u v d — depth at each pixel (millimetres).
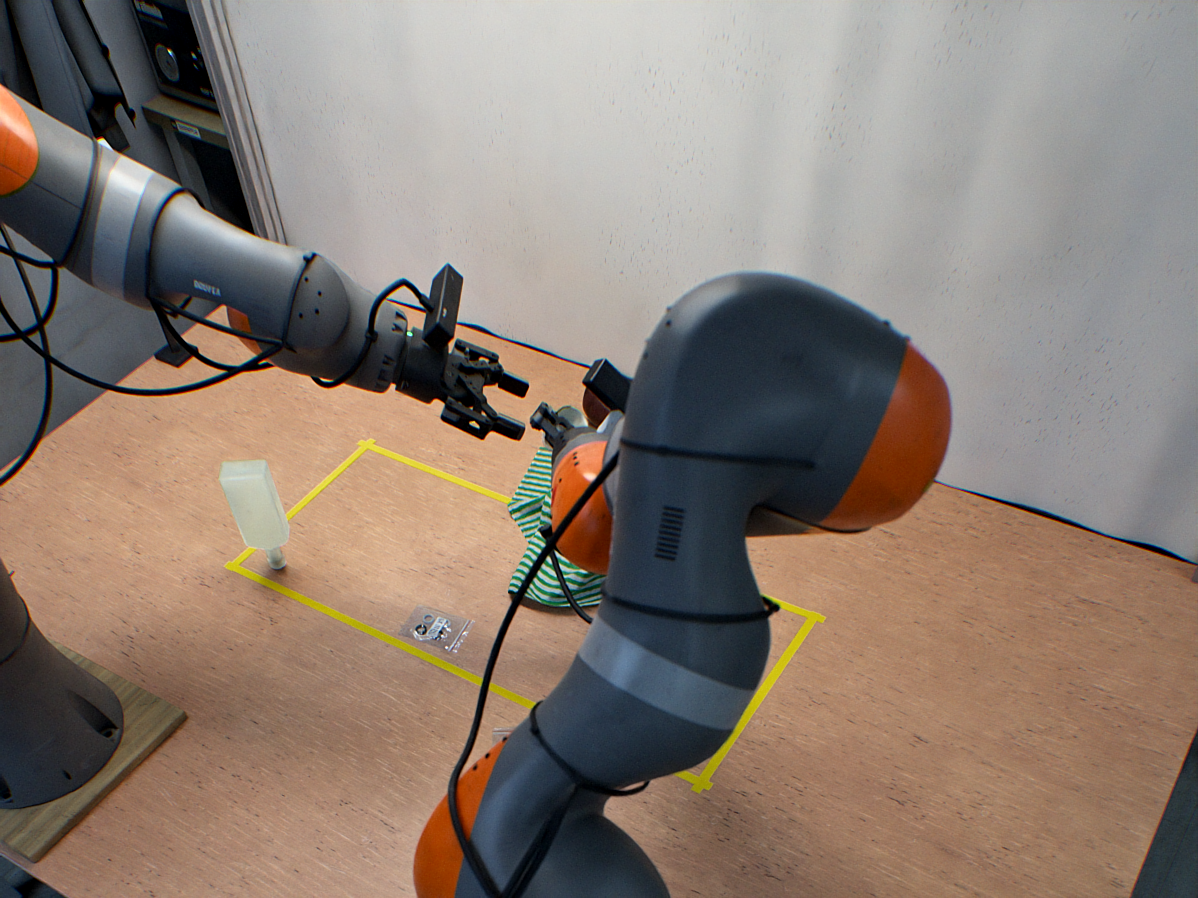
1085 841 1281
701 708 715
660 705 711
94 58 2050
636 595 701
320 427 1817
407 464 1751
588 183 1608
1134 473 1474
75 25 2008
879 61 1281
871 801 1330
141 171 1093
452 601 1571
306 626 1557
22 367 2377
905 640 1475
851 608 1515
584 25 1440
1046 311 1379
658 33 1397
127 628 1573
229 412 1853
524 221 1724
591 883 765
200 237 1088
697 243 1578
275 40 1739
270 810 1374
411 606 1569
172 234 1088
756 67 1357
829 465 657
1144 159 1214
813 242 1478
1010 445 1545
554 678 1475
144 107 2318
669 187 1543
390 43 1623
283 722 1457
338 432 1807
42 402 2456
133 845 1355
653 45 1411
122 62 2273
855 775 1353
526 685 1471
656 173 1539
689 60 1396
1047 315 1382
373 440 1790
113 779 1398
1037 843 1283
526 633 1526
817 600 1528
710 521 669
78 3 2013
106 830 1371
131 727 1444
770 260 1540
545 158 1615
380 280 1996
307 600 1587
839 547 1585
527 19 1477
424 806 1365
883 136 1335
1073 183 1259
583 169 1595
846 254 1471
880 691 1428
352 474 1744
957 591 1521
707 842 1309
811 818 1321
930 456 674
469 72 1582
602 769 747
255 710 1472
